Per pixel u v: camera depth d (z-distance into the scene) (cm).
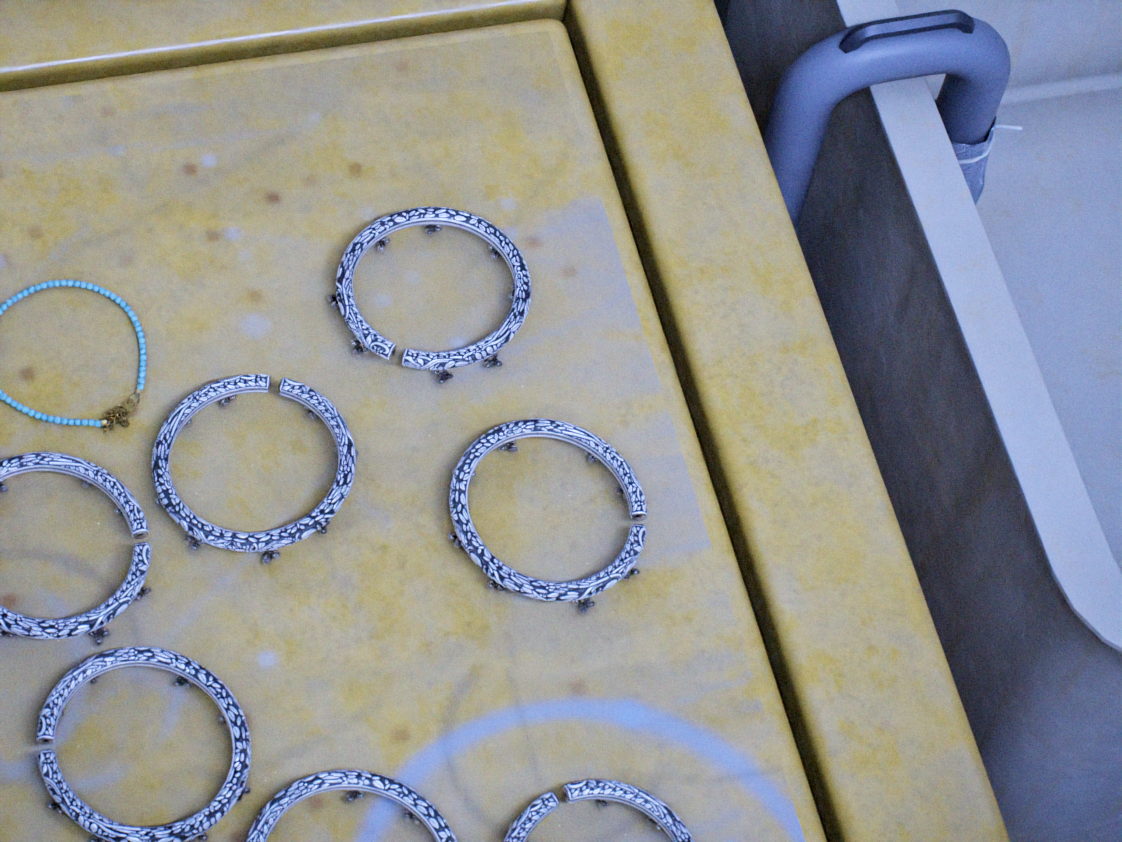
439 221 118.7
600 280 119.3
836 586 113.3
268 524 111.9
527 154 122.2
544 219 120.6
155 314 116.3
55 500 111.5
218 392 113.2
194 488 112.4
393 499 113.0
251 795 106.1
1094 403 165.2
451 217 118.6
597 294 118.9
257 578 110.7
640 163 122.8
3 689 107.3
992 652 135.7
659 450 115.4
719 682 110.4
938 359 136.0
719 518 114.3
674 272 120.2
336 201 120.0
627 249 120.3
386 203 120.2
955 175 132.1
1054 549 122.5
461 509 111.6
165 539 111.1
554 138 122.7
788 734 109.8
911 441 141.9
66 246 117.5
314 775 105.4
